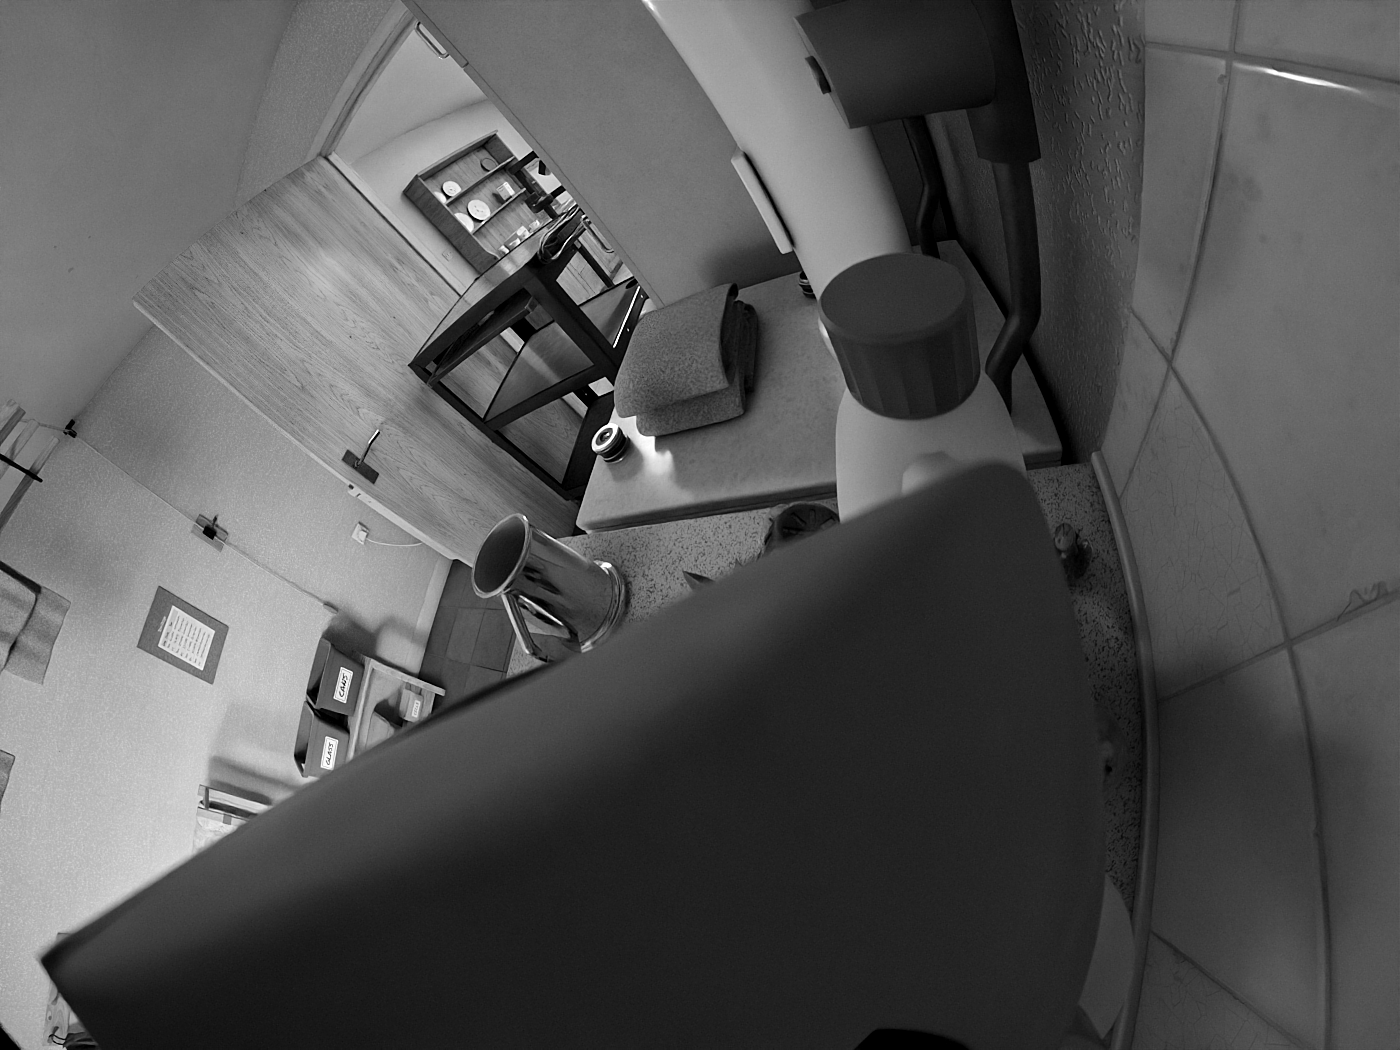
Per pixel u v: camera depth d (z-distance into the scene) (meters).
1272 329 0.050
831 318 0.116
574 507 2.032
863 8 0.104
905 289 0.108
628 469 0.603
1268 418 0.063
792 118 0.253
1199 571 0.122
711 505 0.508
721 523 0.426
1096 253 0.172
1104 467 0.245
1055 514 0.267
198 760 0.838
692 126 0.500
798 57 0.203
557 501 1.940
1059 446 0.322
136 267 0.471
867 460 0.146
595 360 1.221
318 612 1.669
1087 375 0.257
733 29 0.185
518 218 3.077
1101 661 0.201
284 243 0.762
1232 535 0.093
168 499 0.923
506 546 0.406
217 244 0.546
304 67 0.468
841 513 0.172
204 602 1.065
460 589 2.315
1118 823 0.140
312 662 1.577
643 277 0.789
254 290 0.706
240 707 1.130
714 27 0.186
